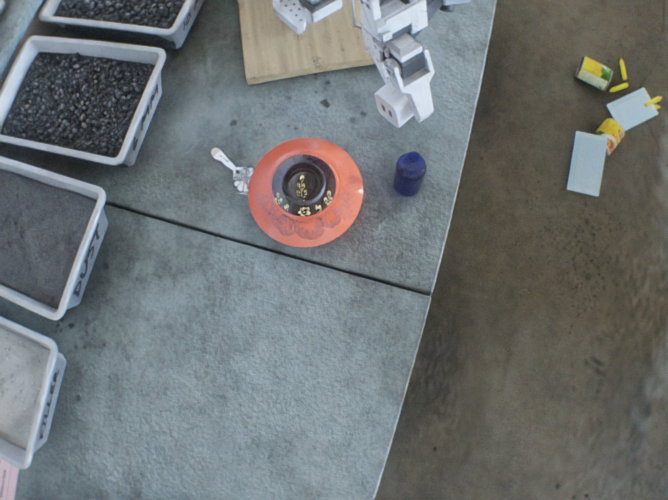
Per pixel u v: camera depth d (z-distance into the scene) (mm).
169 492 586
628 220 1511
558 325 1453
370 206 651
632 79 1613
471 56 692
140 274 641
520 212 1524
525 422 1401
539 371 1429
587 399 1406
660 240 1495
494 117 1588
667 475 1344
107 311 633
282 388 609
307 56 677
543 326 1454
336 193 571
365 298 628
